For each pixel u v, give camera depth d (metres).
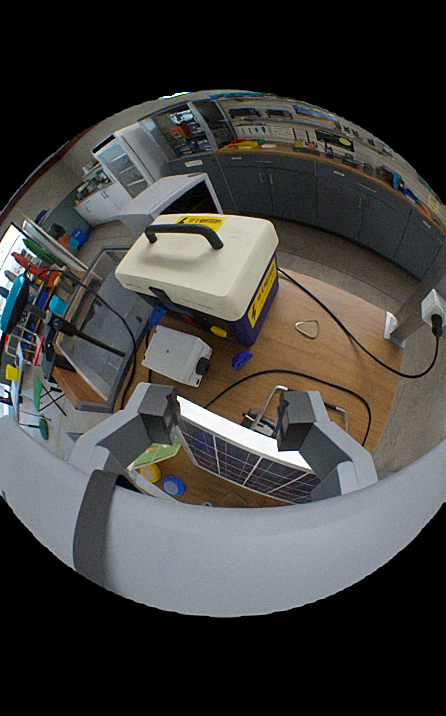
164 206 0.830
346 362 0.474
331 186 0.872
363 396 0.438
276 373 0.517
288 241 1.538
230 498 0.454
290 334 0.533
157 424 0.063
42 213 0.750
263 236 0.337
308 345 0.513
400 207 0.558
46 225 1.719
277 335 0.541
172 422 0.071
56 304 1.650
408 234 0.729
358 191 0.748
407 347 1.057
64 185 1.375
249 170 1.071
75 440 0.677
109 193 1.720
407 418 0.928
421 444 0.790
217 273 0.332
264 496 0.435
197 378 0.536
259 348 0.545
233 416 0.516
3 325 0.282
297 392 0.070
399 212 0.616
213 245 0.337
